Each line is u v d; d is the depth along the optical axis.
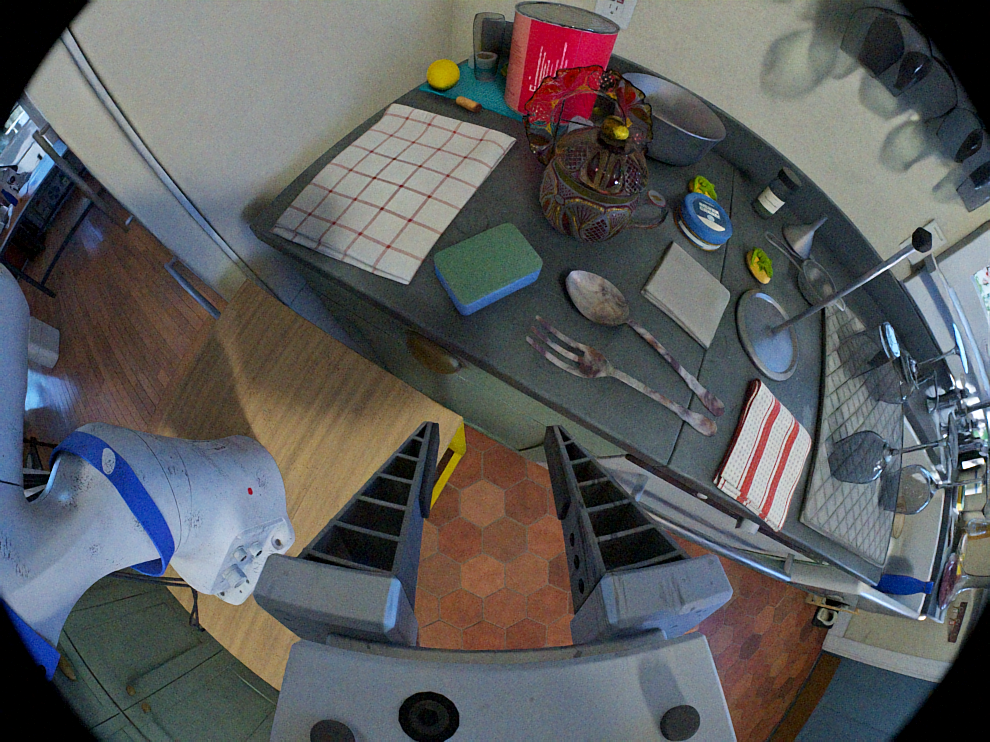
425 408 0.362
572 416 0.329
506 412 0.586
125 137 0.147
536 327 0.339
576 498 0.077
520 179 0.400
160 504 0.147
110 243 1.325
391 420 0.355
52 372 0.991
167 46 0.118
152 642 0.478
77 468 0.091
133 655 0.360
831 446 0.323
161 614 0.627
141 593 0.618
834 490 0.304
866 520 0.291
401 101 0.447
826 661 0.804
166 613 0.654
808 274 0.422
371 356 0.909
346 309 0.556
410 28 0.397
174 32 0.112
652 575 0.052
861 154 0.270
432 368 0.451
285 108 0.330
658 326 0.353
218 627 0.249
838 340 0.381
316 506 0.320
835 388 0.352
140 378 1.110
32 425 0.834
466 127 0.409
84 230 1.352
